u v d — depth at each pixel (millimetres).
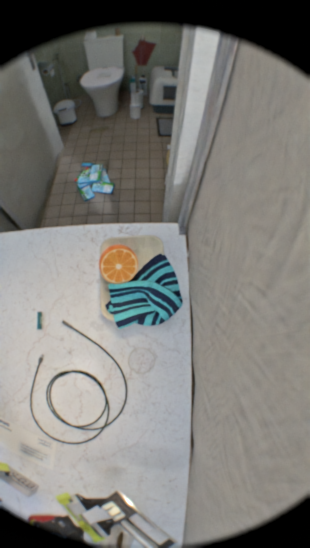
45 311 632
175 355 607
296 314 168
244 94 202
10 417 548
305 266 156
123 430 554
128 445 542
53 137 1406
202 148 380
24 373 586
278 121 149
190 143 581
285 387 171
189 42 276
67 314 631
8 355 597
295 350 162
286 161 157
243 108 217
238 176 271
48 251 676
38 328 605
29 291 646
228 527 195
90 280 655
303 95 101
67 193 1562
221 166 343
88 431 550
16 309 632
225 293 362
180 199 867
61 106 1535
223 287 371
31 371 588
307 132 117
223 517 228
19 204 1162
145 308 599
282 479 133
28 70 763
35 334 615
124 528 296
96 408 569
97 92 1427
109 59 1375
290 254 177
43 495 474
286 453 146
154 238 665
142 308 599
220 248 372
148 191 1563
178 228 691
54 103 1553
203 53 286
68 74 1597
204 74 346
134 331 622
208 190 437
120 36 1113
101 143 1694
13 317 626
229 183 310
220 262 378
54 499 473
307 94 96
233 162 285
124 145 1685
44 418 554
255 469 189
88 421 558
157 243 666
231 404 313
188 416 565
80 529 266
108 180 1542
